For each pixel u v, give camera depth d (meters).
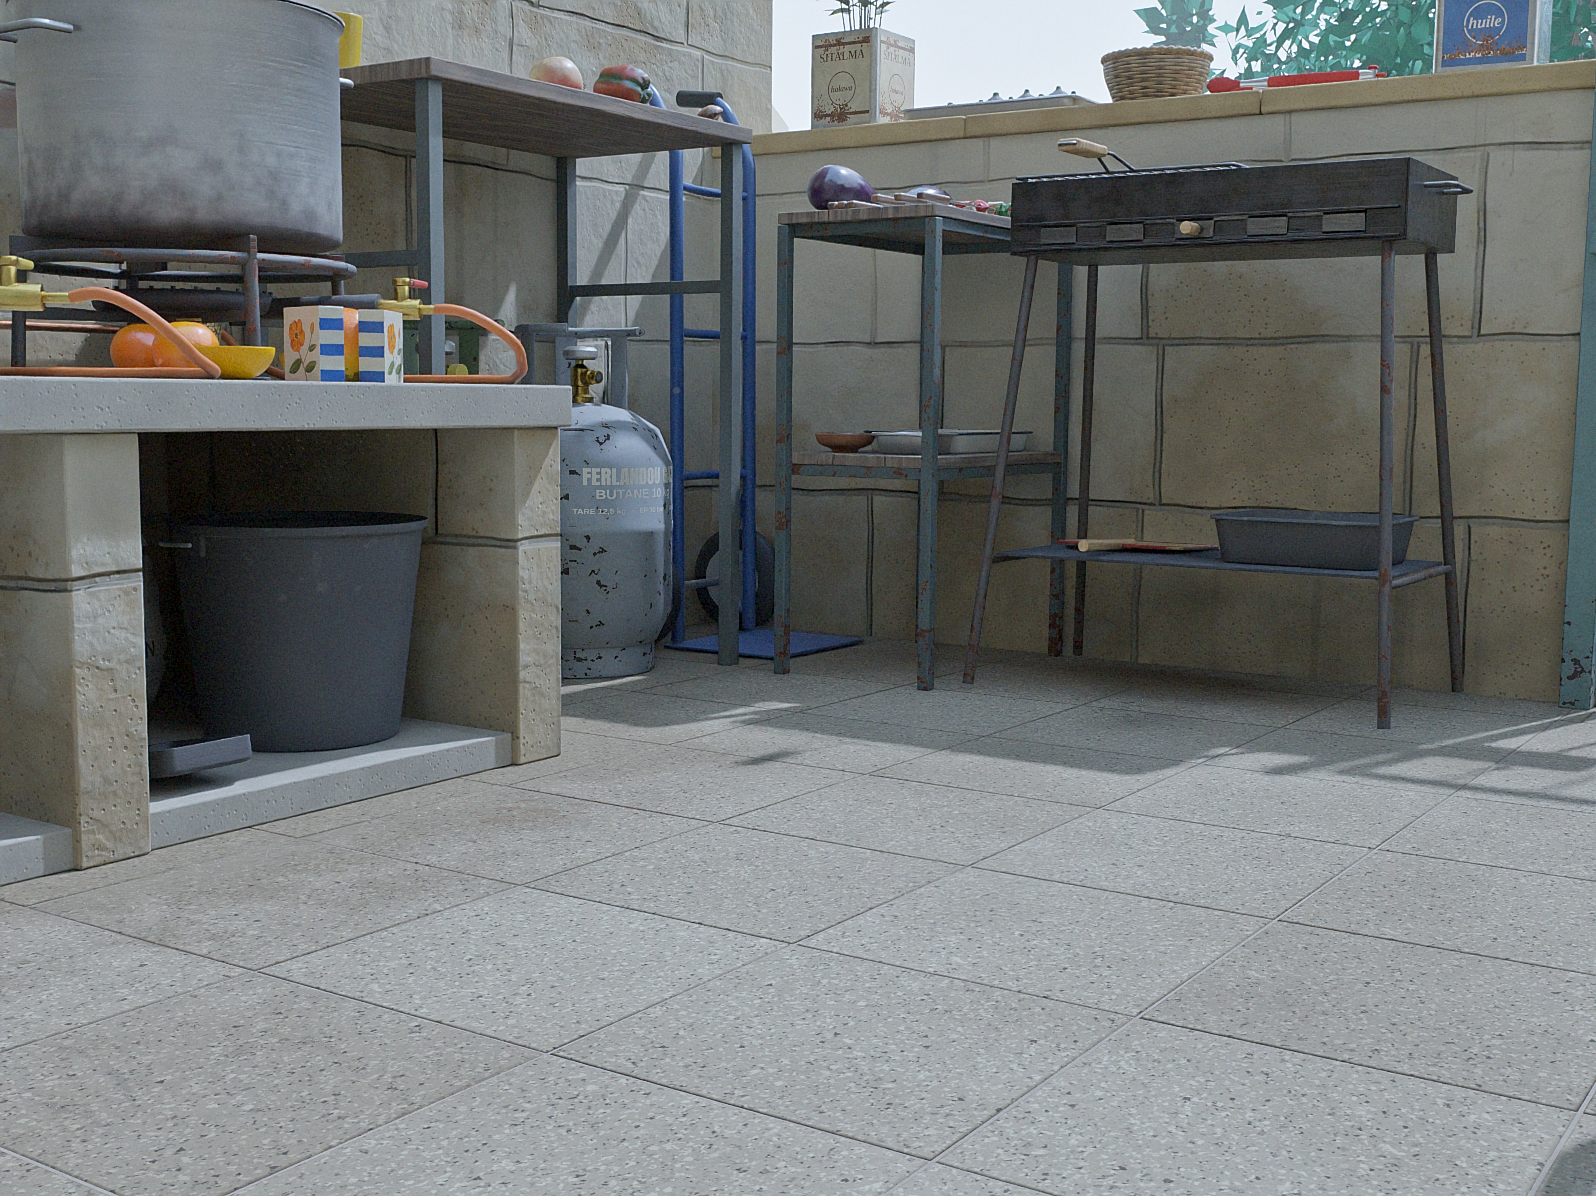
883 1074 1.191
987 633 3.243
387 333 2.014
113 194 1.939
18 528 1.680
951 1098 1.151
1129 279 3.031
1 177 2.261
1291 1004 1.338
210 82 1.946
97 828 1.686
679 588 3.135
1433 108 2.733
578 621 2.803
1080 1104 1.144
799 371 3.420
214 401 1.738
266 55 1.981
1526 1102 1.154
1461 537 2.766
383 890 1.621
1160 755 2.274
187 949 1.444
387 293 2.813
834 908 1.578
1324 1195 1.016
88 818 1.677
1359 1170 1.050
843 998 1.341
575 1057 1.216
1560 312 2.658
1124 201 2.639
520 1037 1.253
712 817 1.914
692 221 3.448
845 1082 1.177
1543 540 2.699
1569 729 2.487
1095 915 1.564
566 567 2.791
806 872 1.697
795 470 2.883
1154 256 2.745
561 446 2.782
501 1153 1.061
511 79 2.443
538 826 1.868
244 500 2.408
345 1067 1.194
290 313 1.971
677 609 3.138
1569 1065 1.220
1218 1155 1.069
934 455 2.721
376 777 1.990
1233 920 1.553
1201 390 2.978
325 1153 1.059
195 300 2.031
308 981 1.368
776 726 2.449
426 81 2.338
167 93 1.932
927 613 2.744
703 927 1.517
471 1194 1.006
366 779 1.978
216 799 1.810
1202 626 3.013
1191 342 2.980
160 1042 1.237
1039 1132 1.100
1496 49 2.700
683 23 3.382
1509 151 2.678
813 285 3.385
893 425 3.315
